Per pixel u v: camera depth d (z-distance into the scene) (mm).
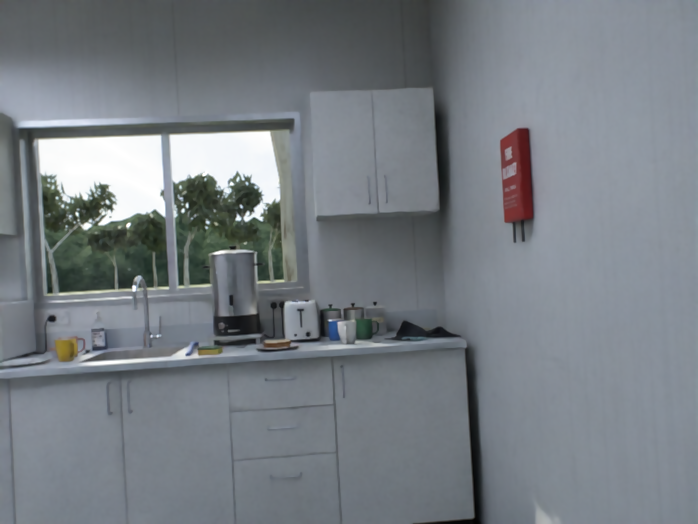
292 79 3197
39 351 3077
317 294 3198
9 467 2532
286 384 2616
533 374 1997
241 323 2885
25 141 3162
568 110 1631
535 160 1879
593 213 1520
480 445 2700
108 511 2559
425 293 3239
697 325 1137
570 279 1674
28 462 2538
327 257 3203
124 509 2564
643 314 1318
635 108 1306
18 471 2534
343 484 2630
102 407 2560
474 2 2429
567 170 1656
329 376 2629
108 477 2560
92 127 3167
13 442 2534
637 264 1331
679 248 1179
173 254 3245
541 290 1888
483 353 2570
